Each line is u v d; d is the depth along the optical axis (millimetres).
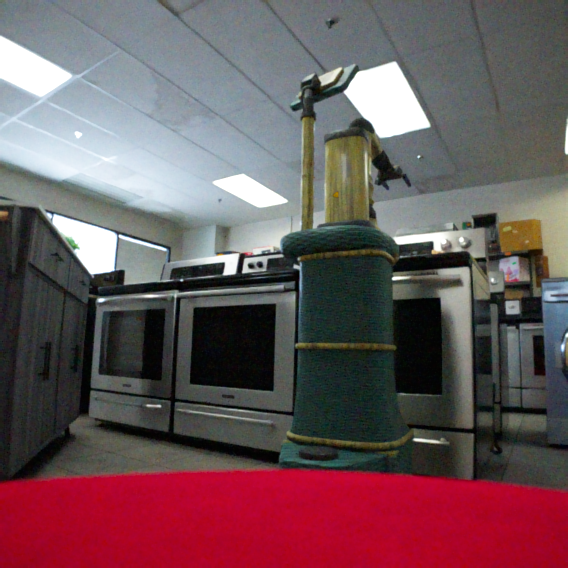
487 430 1821
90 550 229
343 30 2974
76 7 2731
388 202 6341
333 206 1341
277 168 5393
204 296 2314
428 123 4198
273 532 273
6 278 1236
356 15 2819
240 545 251
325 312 1234
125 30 2987
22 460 1325
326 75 1617
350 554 241
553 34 2805
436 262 1666
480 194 5633
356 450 1125
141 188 6141
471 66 3270
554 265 5029
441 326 1627
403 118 4136
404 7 2713
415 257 1711
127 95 3836
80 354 2405
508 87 3495
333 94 1539
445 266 1648
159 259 7732
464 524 288
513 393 3946
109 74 3514
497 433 2541
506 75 3337
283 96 3840
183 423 2268
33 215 1284
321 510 318
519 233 4920
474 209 5652
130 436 2430
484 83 3474
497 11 2663
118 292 2707
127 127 4419
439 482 400
